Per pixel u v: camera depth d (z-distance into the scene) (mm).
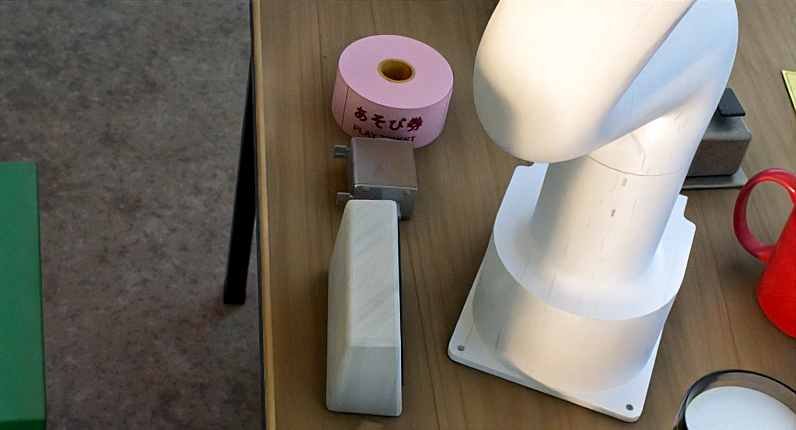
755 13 1296
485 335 956
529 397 941
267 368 925
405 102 1068
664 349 989
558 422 930
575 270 900
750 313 1027
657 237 895
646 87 759
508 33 716
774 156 1157
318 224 1022
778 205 1115
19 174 1395
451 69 1106
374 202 946
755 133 1174
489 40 735
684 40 773
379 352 867
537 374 937
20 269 1311
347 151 1058
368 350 865
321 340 947
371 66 1092
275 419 896
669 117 819
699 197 1107
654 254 916
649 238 887
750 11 1297
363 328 869
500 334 939
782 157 1157
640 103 761
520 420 926
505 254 921
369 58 1098
